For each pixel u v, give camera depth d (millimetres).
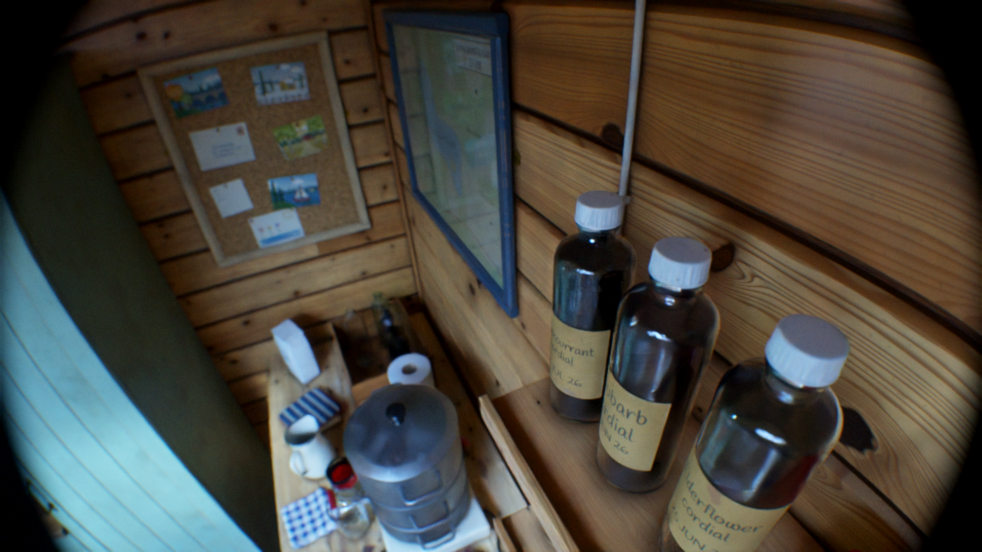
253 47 1120
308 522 1122
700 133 334
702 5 310
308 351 1502
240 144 1242
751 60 274
